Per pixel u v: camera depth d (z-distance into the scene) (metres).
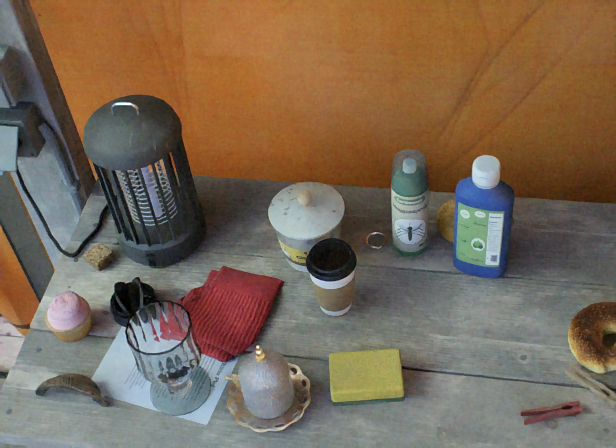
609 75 1.321
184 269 1.359
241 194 1.449
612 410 1.145
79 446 1.189
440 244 1.345
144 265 1.371
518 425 1.143
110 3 1.389
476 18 1.291
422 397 1.182
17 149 1.325
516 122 1.417
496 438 1.135
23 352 1.288
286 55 1.403
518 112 1.402
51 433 1.199
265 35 1.382
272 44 1.392
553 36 1.290
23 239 1.881
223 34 1.395
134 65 1.472
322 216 1.270
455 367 1.205
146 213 1.376
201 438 1.173
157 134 1.217
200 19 1.382
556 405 1.144
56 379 1.209
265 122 1.517
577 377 1.167
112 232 1.422
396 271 1.319
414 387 1.192
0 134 1.326
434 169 1.525
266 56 1.411
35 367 1.270
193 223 1.352
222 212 1.428
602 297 1.256
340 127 1.494
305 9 1.333
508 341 1.224
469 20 1.295
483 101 1.399
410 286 1.299
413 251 1.323
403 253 1.332
